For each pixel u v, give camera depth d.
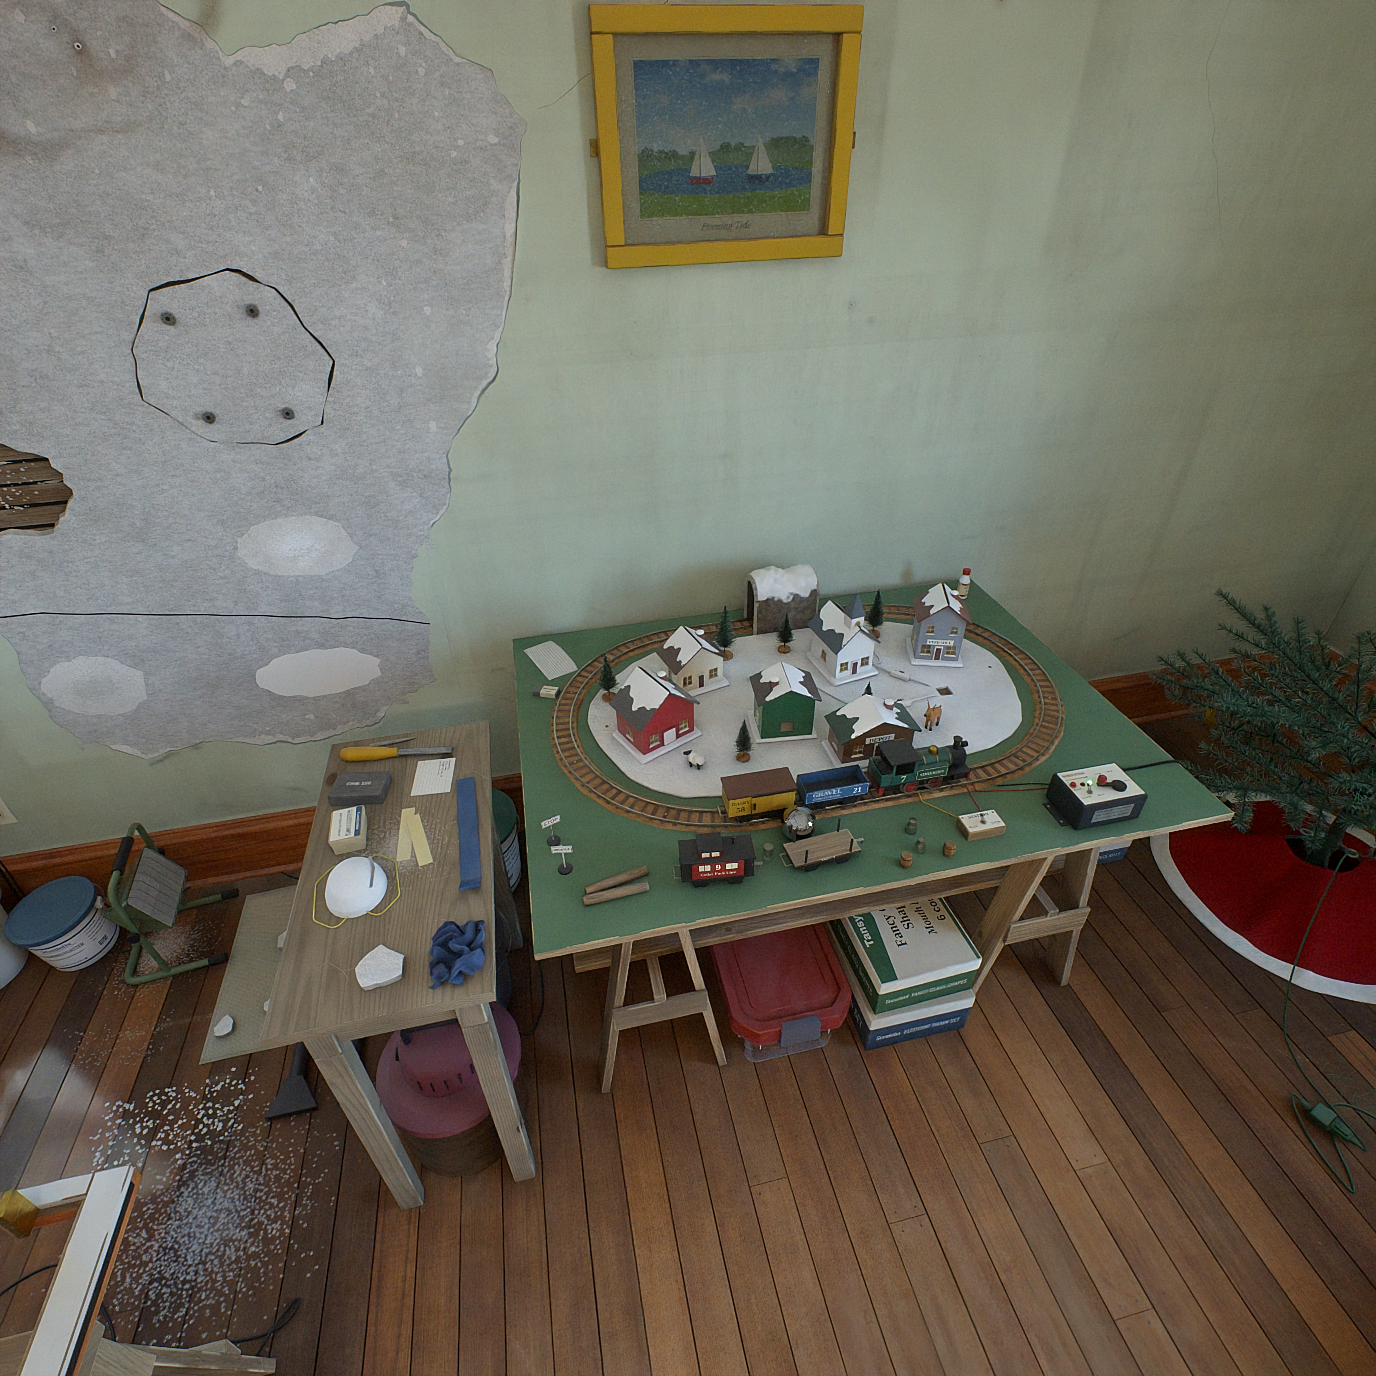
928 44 1.460
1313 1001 1.845
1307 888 1.989
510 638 1.999
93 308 1.411
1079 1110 1.653
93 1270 0.848
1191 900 2.087
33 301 1.386
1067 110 1.577
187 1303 1.410
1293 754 1.985
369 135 1.357
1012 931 1.667
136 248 1.375
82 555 1.652
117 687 1.836
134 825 1.938
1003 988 1.891
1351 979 1.886
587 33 1.342
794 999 1.683
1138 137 1.637
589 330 1.617
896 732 1.510
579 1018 1.850
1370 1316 1.358
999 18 1.460
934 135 1.550
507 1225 1.501
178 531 1.667
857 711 1.521
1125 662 2.566
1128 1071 1.718
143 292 1.414
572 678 1.791
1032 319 1.815
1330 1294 1.385
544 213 1.480
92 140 1.283
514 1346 1.350
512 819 2.070
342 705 2.002
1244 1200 1.508
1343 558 2.510
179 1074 1.759
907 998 1.698
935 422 1.913
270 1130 1.656
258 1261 1.461
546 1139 1.628
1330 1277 1.405
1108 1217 1.490
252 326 1.477
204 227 1.378
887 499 2.008
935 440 1.941
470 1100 1.458
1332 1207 1.495
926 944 1.711
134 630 1.770
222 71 1.269
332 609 1.846
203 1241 1.490
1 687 1.778
